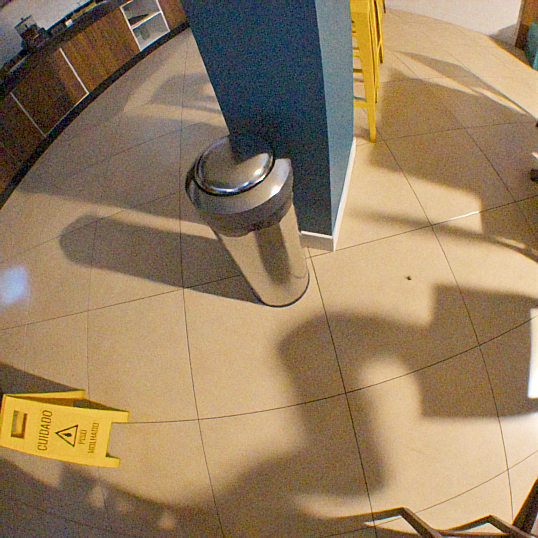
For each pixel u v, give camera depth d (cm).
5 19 152.0
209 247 147.9
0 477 97.1
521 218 124.7
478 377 97.9
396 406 100.8
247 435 105.2
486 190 136.1
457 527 68.2
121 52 257.1
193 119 201.1
